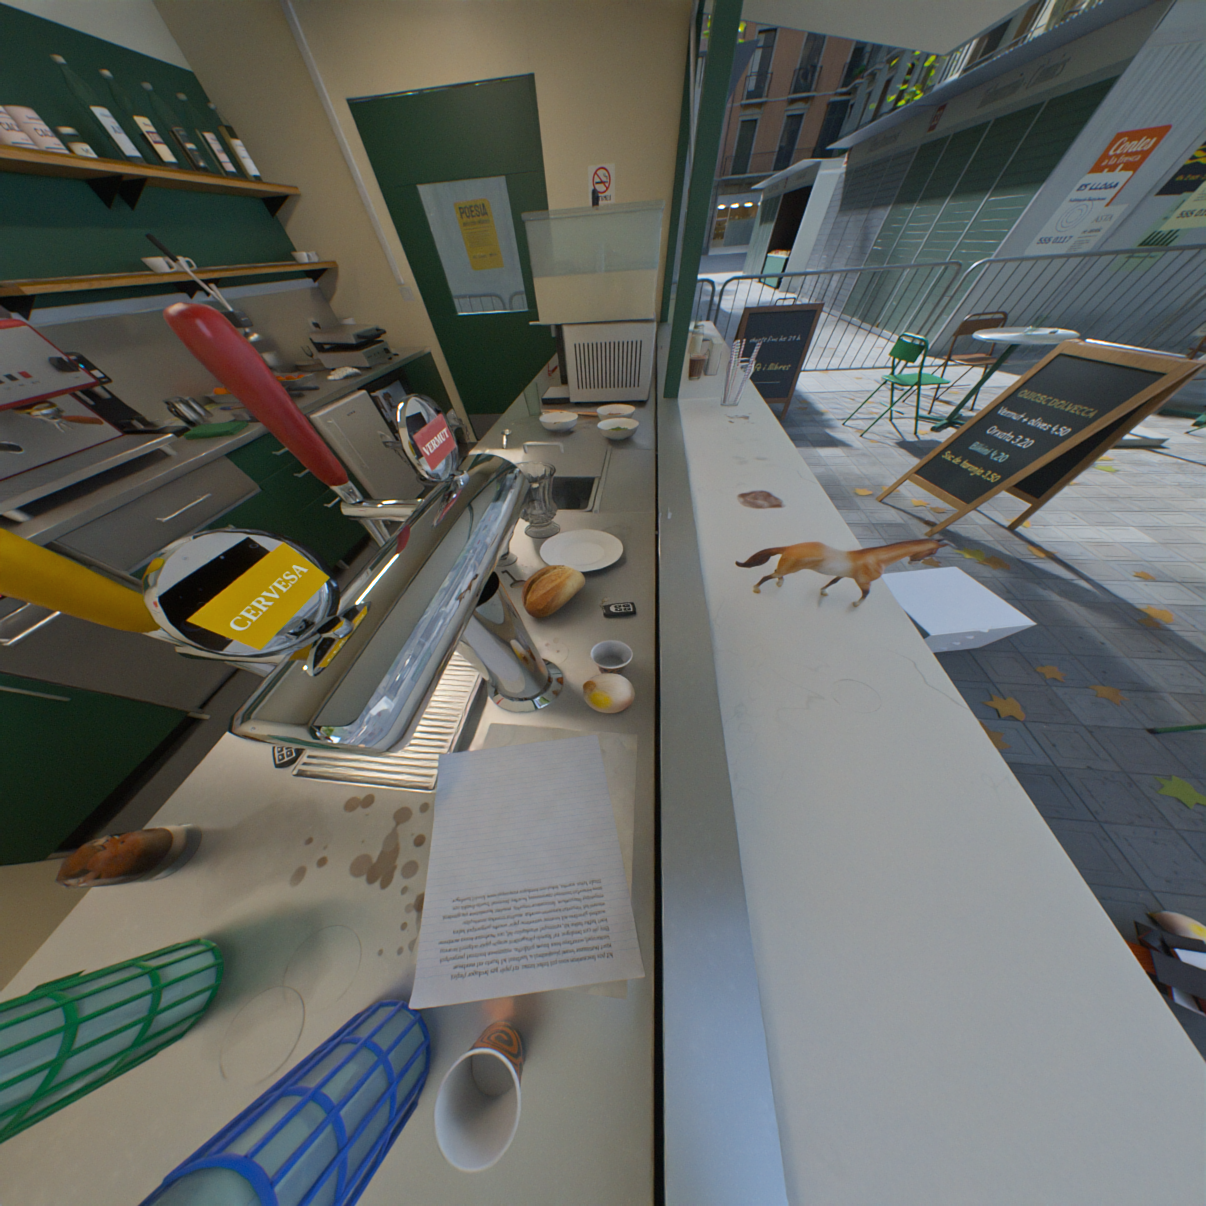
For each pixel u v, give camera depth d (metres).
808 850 0.336
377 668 0.169
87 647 1.136
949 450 1.948
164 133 1.638
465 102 1.735
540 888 0.363
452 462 0.293
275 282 2.156
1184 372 1.260
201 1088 0.287
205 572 0.130
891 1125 0.232
